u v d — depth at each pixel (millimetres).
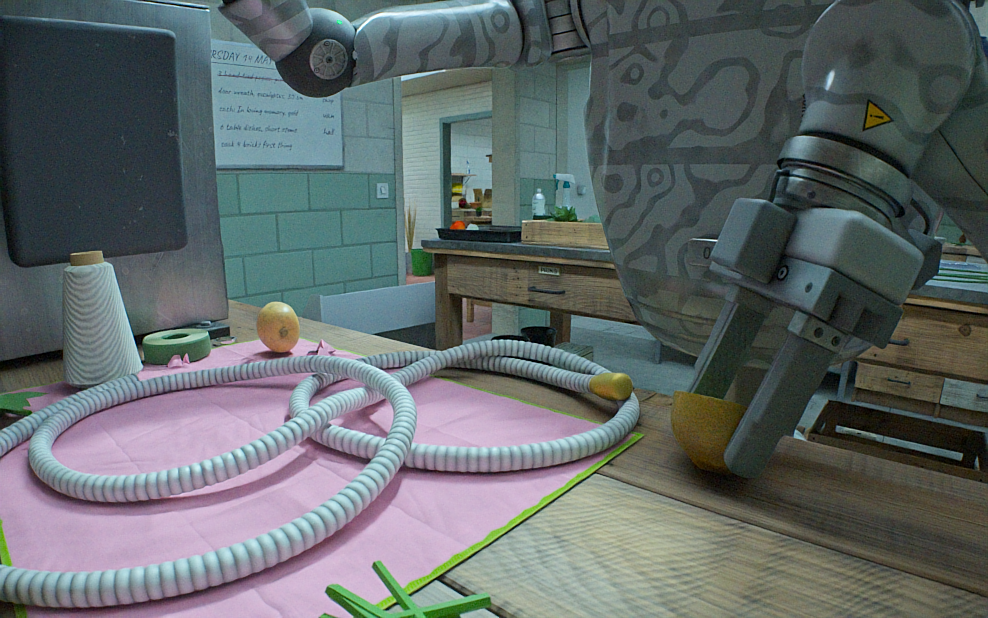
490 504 263
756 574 204
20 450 312
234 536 236
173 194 523
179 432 346
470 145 9903
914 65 207
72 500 259
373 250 3265
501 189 4168
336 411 328
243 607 191
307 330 634
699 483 278
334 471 297
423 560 221
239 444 330
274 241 2799
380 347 556
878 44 214
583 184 4760
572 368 440
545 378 432
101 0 474
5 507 247
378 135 3140
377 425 359
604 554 224
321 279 3042
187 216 586
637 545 229
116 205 486
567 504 265
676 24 487
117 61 458
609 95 578
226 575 198
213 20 2341
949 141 230
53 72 421
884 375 2661
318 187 2924
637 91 537
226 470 268
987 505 230
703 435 273
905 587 183
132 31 462
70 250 463
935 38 197
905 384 2588
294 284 2925
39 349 498
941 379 2454
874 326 221
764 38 432
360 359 461
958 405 2409
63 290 404
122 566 210
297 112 2732
